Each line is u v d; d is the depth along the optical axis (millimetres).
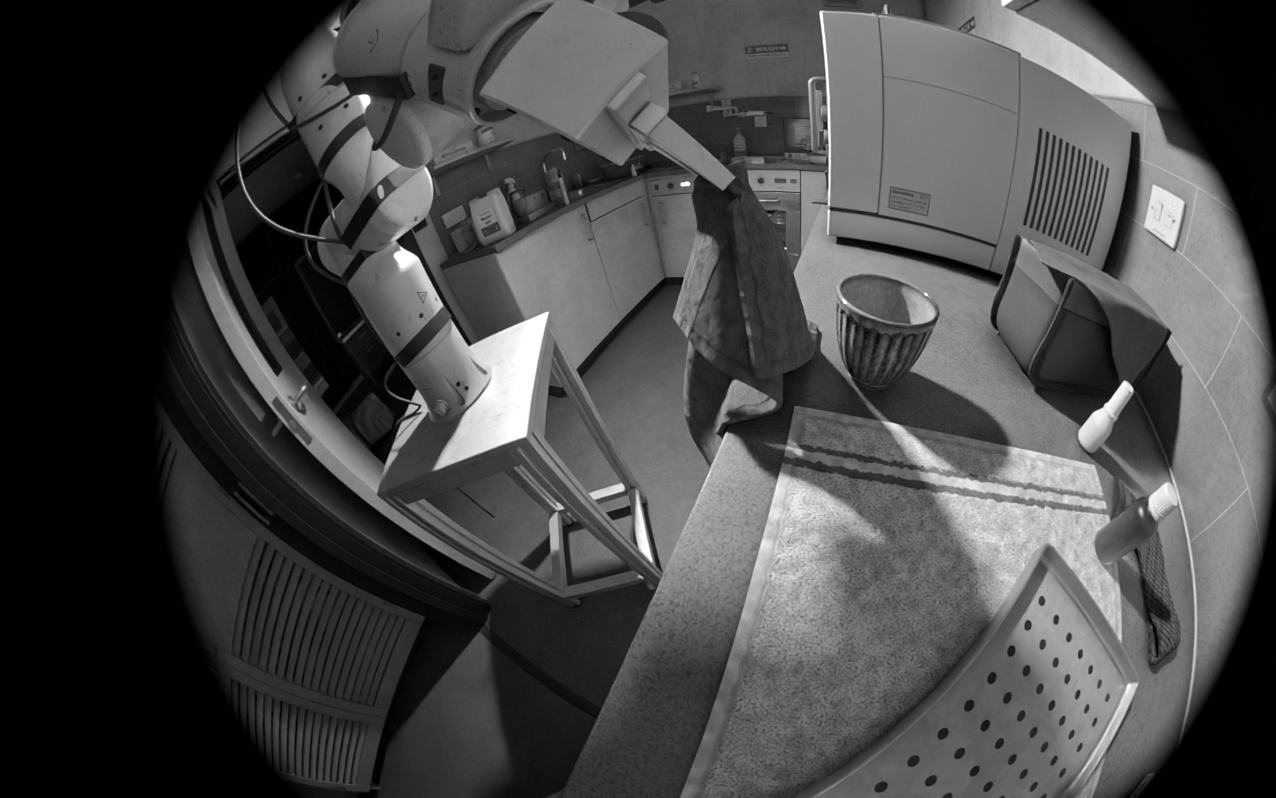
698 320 219
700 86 1459
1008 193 281
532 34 50
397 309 304
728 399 269
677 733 122
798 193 1552
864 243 494
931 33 143
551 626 940
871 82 255
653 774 105
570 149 1664
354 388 2364
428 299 352
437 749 509
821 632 149
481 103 95
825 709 120
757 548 191
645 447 1428
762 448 239
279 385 282
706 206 181
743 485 221
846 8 727
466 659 821
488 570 1031
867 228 448
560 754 620
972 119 226
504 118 122
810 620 154
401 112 79
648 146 150
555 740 655
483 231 1009
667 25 1102
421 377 386
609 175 1776
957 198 337
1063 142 153
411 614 781
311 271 1165
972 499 181
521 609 980
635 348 1929
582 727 699
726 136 1803
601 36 60
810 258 453
